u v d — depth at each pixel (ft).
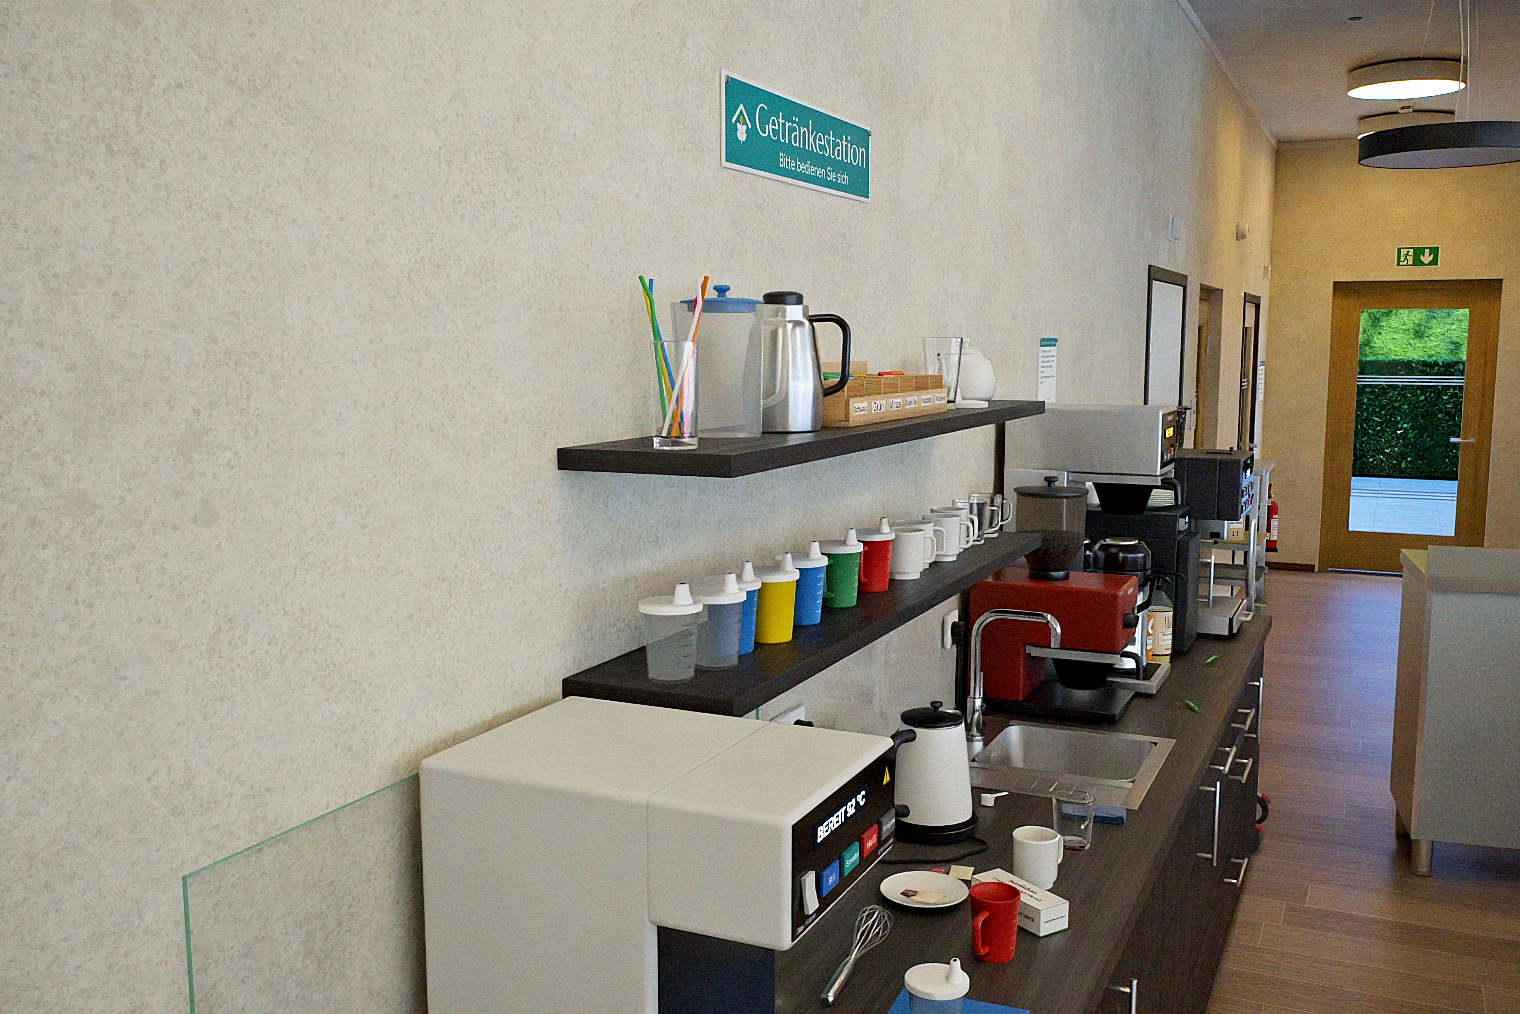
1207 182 22.940
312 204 4.304
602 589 6.017
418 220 4.767
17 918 3.502
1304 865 15.412
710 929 4.325
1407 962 13.017
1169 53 18.774
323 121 4.327
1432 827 14.848
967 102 10.493
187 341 3.891
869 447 6.651
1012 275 11.963
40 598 3.512
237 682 4.131
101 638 3.685
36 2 3.410
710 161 6.719
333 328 4.418
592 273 5.803
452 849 4.735
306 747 4.411
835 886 4.540
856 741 4.967
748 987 5.124
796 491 7.908
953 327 10.483
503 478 5.305
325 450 4.416
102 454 3.656
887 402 7.420
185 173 3.853
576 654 5.853
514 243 5.286
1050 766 10.475
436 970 4.833
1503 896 14.555
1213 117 23.172
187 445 3.911
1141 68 16.953
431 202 4.825
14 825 3.480
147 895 3.870
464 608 5.126
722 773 4.602
